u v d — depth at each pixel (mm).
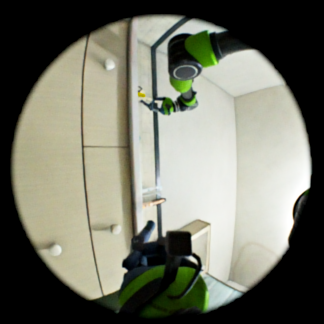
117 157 436
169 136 1172
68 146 347
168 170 1175
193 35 286
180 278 113
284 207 1567
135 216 464
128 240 466
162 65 1103
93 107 383
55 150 327
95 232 395
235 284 2058
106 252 416
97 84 386
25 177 282
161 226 1121
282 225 1577
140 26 786
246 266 1970
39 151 303
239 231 2089
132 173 460
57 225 330
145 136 1008
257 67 1211
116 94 425
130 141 456
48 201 317
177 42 308
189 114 1334
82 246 370
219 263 1894
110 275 422
